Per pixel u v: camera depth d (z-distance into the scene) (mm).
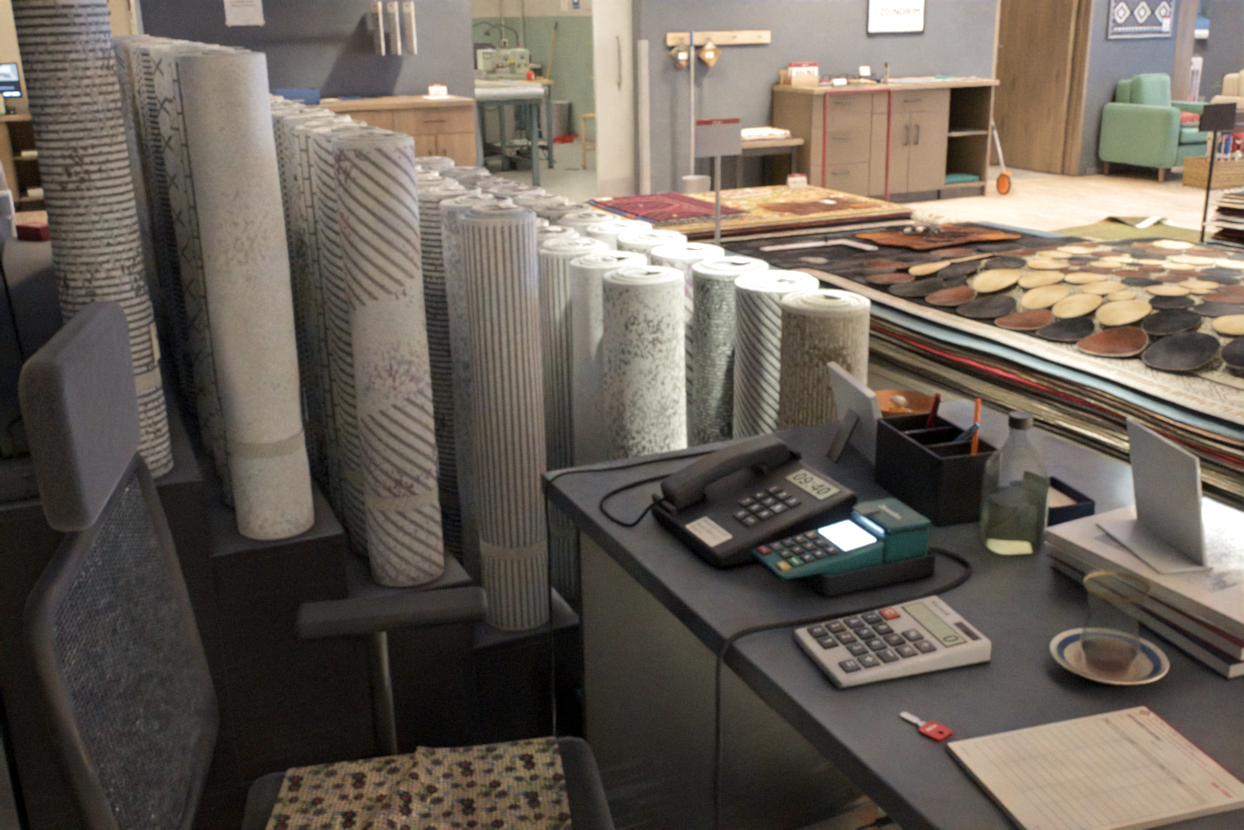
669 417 2345
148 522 1443
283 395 2039
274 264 1980
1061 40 10190
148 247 3632
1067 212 8588
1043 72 10426
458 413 2393
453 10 7791
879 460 1712
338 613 1610
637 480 1758
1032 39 10486
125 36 3746
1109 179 10156
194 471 2024
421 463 2177
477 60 12212
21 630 1946
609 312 2292
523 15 15043
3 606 1925
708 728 2034
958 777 1069
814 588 1412
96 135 1814
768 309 2177
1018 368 3404
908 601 1377
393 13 7476
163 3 7088
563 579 2788
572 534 2745
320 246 2220
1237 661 1210
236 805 2188
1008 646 1285
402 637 2234
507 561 2316
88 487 1108
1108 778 1052
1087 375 3223
